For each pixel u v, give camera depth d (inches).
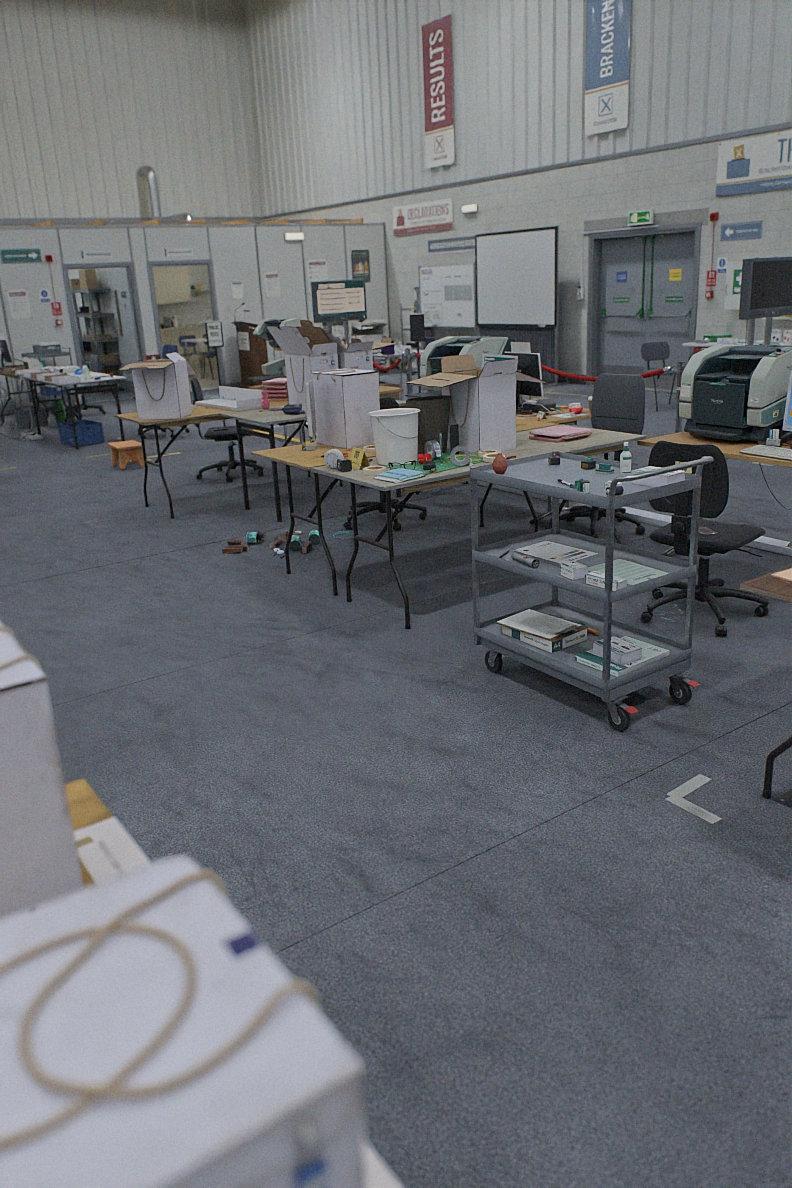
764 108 430.00
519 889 104.39
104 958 31.27
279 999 28.48
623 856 109.31
